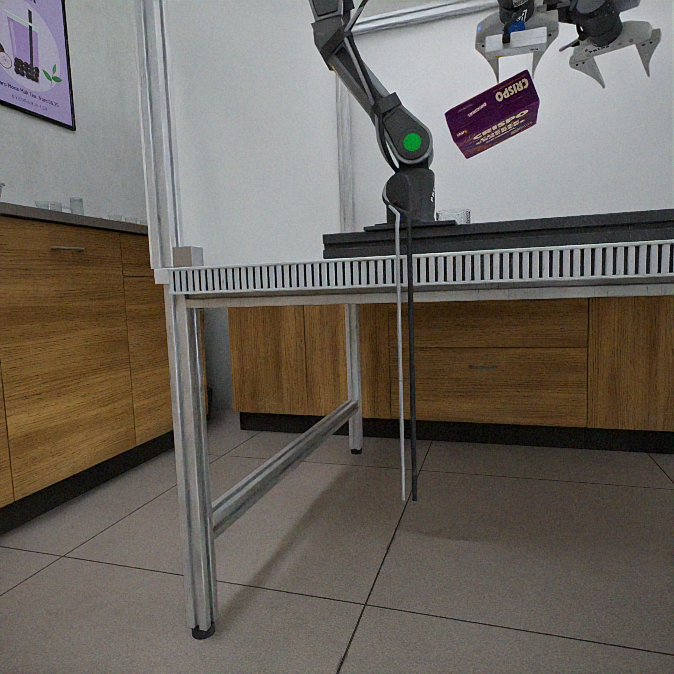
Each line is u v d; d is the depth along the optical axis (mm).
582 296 698
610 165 1678
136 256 1887
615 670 856
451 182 1840
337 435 2282
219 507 1033
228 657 918
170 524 1458
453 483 1682
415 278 727
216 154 1100
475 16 1757
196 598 972
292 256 1498
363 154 1929
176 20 966
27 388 1448
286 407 2286
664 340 1804
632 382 1849
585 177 1705
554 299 1899
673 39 1589
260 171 1300
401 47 1844
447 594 1081
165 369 2049
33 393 1466
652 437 1898
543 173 1743
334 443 2165
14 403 1409
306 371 2244
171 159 892
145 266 1935
